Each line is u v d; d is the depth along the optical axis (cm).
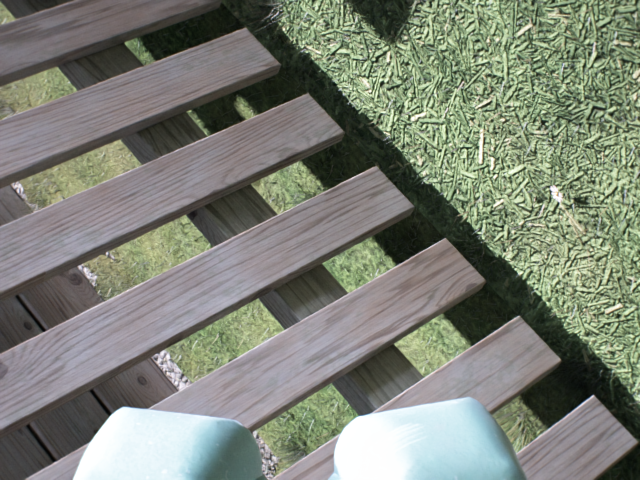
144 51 194.8
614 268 146.2
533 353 149.0
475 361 145.7
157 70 158.2
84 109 150.8
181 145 154.6
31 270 135.1
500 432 12.2
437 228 164.0
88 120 150.0
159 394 222.6
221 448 12.0
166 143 154.1
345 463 12.2
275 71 165.9
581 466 141.3
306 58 169.8
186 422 12.2
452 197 160.2
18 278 134.0
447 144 157.5
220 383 133.7
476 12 146.9
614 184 141.9
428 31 153.1
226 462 11.9
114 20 161.2
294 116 160.6
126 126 151.2
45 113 148.6
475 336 166.4
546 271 153.6
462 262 154.3
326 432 197.4
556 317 155.2
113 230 141.4
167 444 11.9
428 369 175.3
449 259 153.9
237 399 133.1
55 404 127.2
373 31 159.4
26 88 223.2
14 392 125.9
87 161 217.8
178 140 155.0
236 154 153.8
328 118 162.2
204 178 150.0
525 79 145.4
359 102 165.8
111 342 132.7
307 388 136.6
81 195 143.0
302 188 180.3
